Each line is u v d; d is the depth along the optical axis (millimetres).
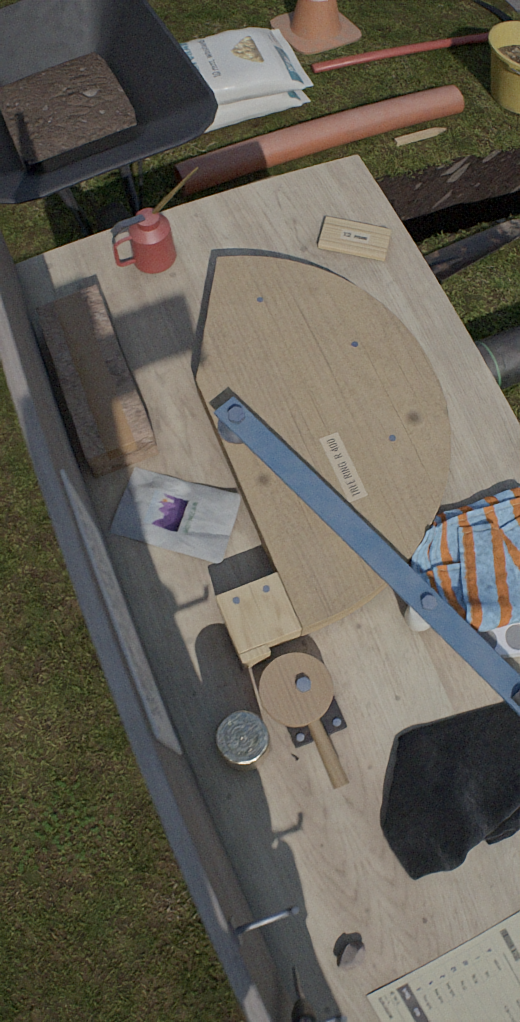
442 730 1229
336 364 1344
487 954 1132
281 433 1306
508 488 1351
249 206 1516
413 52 2790
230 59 2494
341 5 2897
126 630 962
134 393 1311
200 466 1355
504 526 1304
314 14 2696
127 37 2145
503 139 2675
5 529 2220
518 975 1121
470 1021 1100
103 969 1889
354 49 2808
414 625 1240
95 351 1333
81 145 2190
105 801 2016
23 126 2136
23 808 2004
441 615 1188
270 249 1485
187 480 1348
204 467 1355
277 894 1161
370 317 1372
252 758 1079
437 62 2798
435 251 2508
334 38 2808
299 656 1220
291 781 1210
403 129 2675
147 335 1428
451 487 1350
